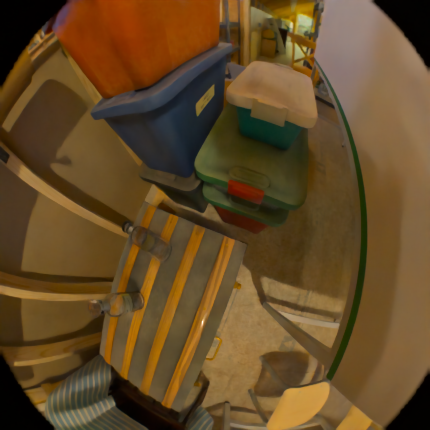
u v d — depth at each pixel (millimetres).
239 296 863
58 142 275
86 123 379
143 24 103
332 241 906
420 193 54
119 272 483
